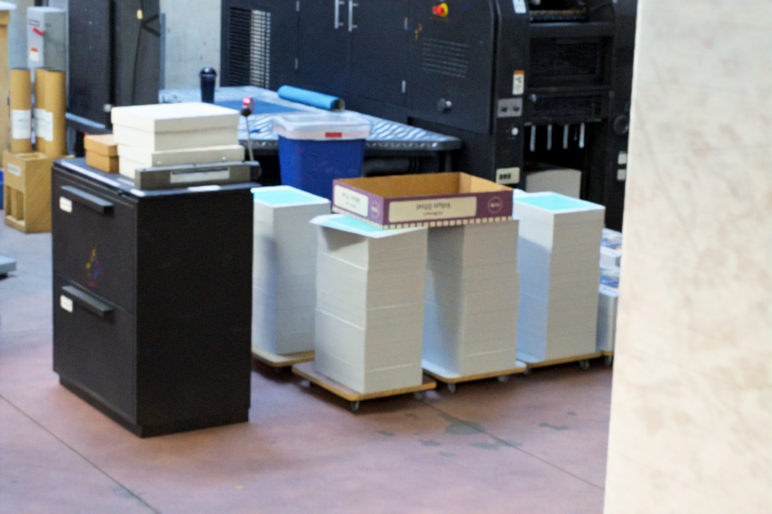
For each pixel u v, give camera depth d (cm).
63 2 824.1
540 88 794.9
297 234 584.8
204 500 472.4
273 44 946.7
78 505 465.5
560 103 826.1
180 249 514.4
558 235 586.3
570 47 836.8
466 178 588.8
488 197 559.5
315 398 567.6
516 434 538.0
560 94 798.7
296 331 592.6
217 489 481.1
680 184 40.6
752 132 38.5
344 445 521.9
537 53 837.1
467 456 515.9
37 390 565.7
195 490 479.8
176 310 518.0
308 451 515.4
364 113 868.6
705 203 40.0
